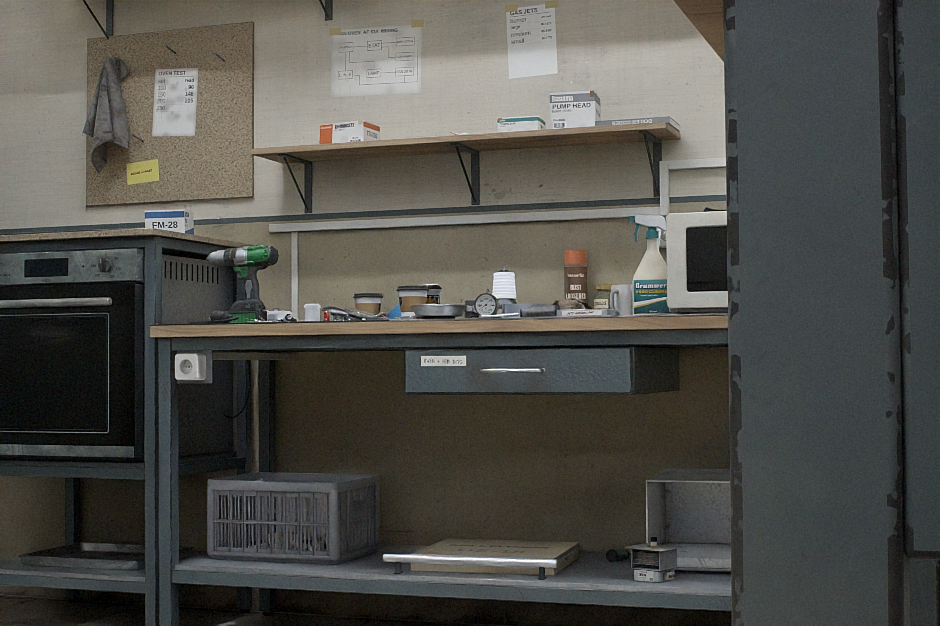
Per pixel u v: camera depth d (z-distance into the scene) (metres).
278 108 4.420
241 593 4.344
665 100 4.011
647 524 3.586
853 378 0.284
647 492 3.592
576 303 3.827
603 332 3.394
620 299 3.749
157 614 3.856
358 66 4.331
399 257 4.266
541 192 4.124
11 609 4.419
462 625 4.124
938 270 0.281
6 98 4.768
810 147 0.288
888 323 0.282
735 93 0.294
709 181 3.961
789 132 0.290
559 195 4.106
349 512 3.841
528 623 4.093
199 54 4.504
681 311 3.521
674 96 4.003
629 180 4.038
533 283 4.123
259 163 4.436
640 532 3.992
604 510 4.029
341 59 4.351
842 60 0.287
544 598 3.419
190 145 4.503
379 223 4.272
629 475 4.008
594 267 4.063
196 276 4.197
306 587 3.631
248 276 3.994
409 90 4.272
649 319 3.329
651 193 4.015
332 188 4.348
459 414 4.185
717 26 0.366
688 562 3.553
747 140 0.293
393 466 4.249
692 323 3.295
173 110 4.528
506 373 3.456
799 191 0.289
